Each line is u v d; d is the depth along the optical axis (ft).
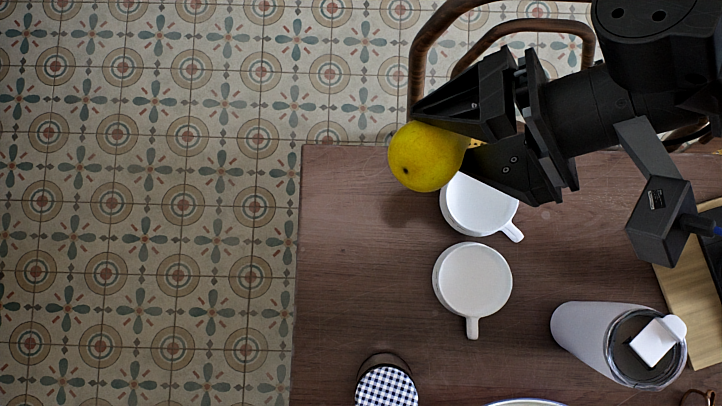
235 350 4.838
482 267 2.416
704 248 2.382
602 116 1.224
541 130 1.224
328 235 2.448
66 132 5.044
